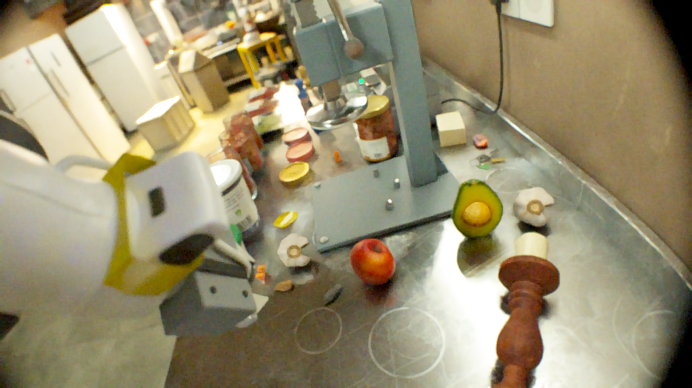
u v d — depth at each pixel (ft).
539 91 1.818
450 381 1.177
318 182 2.396
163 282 0.634
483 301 1.381
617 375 0.982
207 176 0.678
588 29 1.277
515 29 1.836
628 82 1.160
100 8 14.871
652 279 1.158
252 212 2.167
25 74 9.598
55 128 10.544
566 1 1.342
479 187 1.456
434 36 3.219
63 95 11.278
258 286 1.850
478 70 2.521
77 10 14.726
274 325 1.614
